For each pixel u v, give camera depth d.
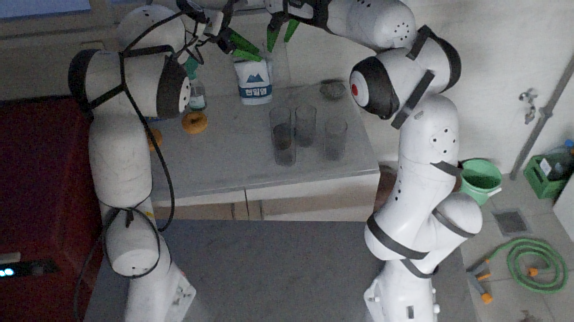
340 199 1.638
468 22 1.730
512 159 2.403
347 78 1.854
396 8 0.868
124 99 0.838
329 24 0.991
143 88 0.830
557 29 1.810
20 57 1.594
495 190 2.231
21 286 1.453
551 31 1.813
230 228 1.420
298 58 1.750
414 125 0.848
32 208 1.358
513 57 1.887
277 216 1.665
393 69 0.849
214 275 1.322
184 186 1.544
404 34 0.881
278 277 1.311
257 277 1.313
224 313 1.249
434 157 0.857
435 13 1.682
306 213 1.675
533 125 2.222
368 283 1.291
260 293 1.282
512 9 1.713
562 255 2.167
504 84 1.993
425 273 1.070
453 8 1.676
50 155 1.490
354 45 1.739
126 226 0.968
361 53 1.771
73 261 1.404
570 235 2.214
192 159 1.620
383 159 2.264
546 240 2.220
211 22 1.265
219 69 1.740
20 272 1.386
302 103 1.785
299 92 1.826
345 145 1.639
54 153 1.495
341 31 0.983
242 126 1.715
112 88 0.830
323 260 1.341
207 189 1.533
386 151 2.222
